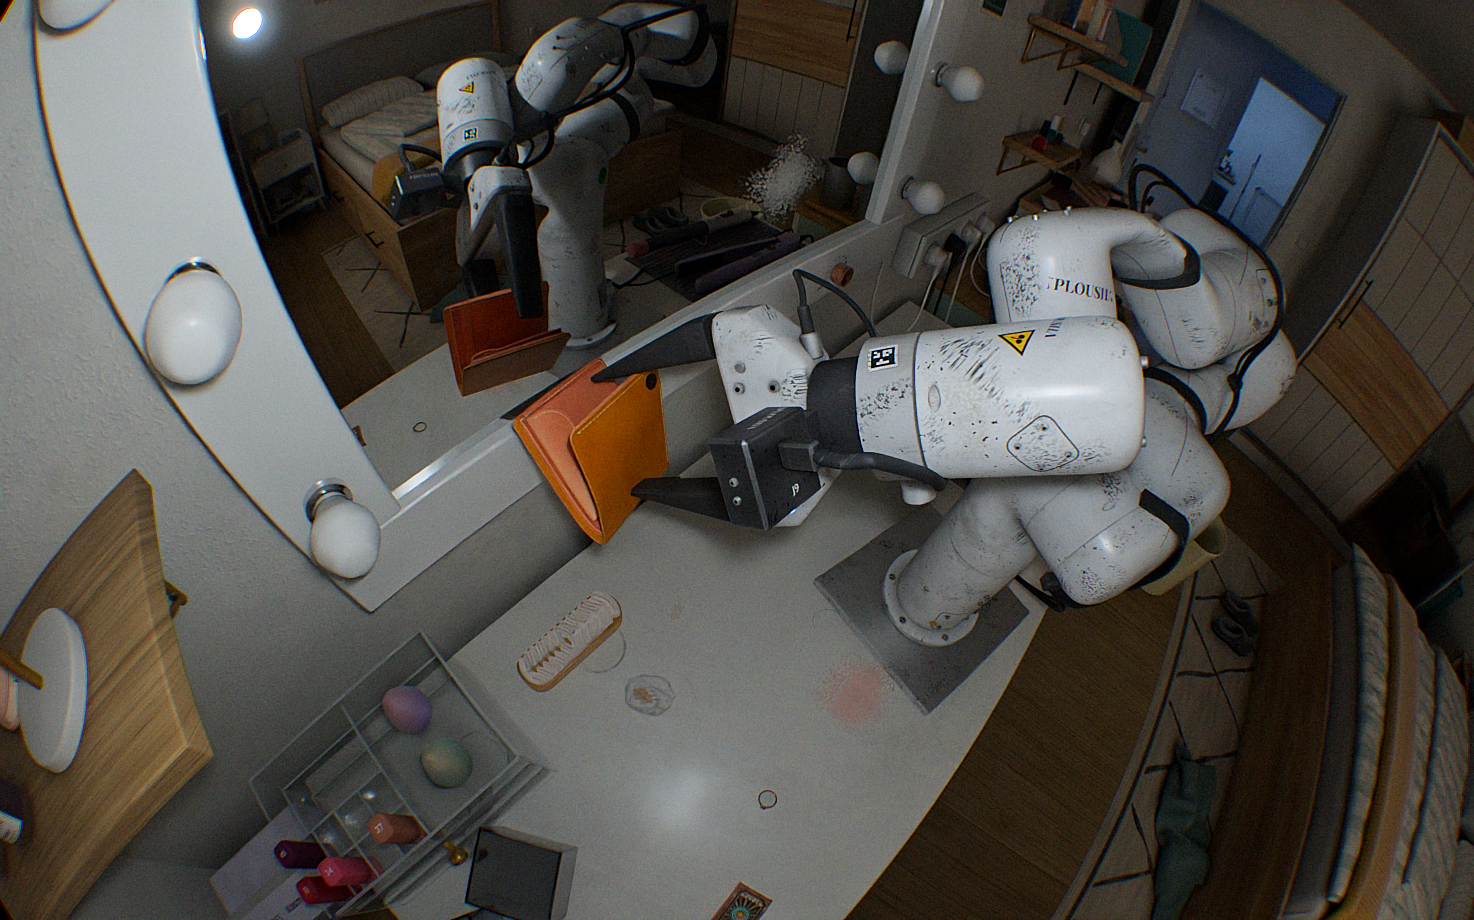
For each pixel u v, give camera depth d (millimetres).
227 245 137
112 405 131
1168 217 355
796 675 551
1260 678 1305
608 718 495
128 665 102
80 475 120
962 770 1166
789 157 432
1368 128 1036
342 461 255
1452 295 828
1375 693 732
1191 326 288
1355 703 776
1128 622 1476
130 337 129
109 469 139
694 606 585
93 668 91
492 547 499
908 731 524
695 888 401
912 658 563
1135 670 1370
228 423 178
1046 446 211
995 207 1201
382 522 306
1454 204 621
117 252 88
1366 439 1539
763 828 447
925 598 541
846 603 596
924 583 535
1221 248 314
